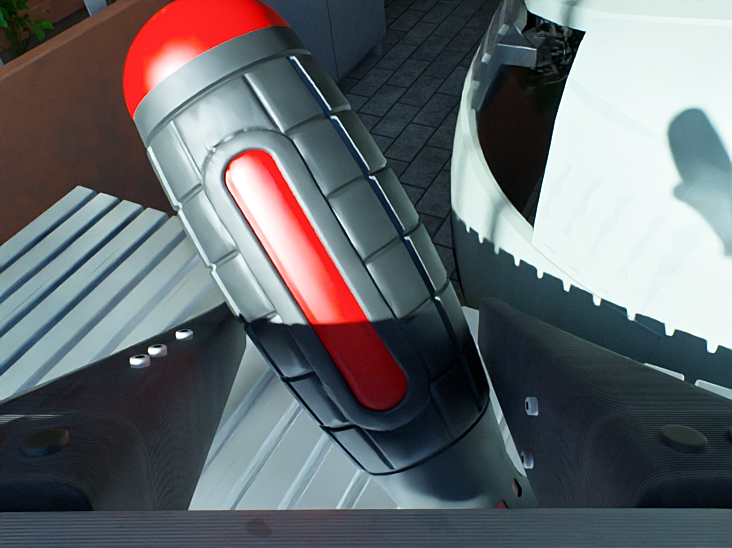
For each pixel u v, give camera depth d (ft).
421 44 7.806
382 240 0.333
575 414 0.244
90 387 0.251
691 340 1.737
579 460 0.236
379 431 0.349
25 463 0.194
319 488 1.339
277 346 0.346
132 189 4.855
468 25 8.006
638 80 1.664
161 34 0.323
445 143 6.207
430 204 5.564
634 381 0.257
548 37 2.407
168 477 0.260
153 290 1.831
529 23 2.499
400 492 0.374
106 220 2.096
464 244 2.749
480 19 8.090
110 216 2.110
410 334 0.337
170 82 0.321
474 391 0.368
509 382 0.346
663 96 1.590
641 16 1.800
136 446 0.225
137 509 0.224
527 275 2.217
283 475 1.370
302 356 0.341
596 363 0.281
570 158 1.861
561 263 2.016
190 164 0.326
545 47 2.420
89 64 4.211
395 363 0.339
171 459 0.264
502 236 2.299
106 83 4.371
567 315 2.104
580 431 0.237
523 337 0.330
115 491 0.205
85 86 4.231
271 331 0.342
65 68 4.064
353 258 0.325
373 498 1.310
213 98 0.316
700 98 1.519
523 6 2.489
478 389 0.368
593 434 0.226
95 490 0.193
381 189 0.343
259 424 1.468
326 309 0.328
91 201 2.183
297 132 0.323
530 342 0.320
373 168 0.346
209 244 0.340
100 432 0.214
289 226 0.321
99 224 2.085
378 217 0.335
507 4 2.600
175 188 0.341
